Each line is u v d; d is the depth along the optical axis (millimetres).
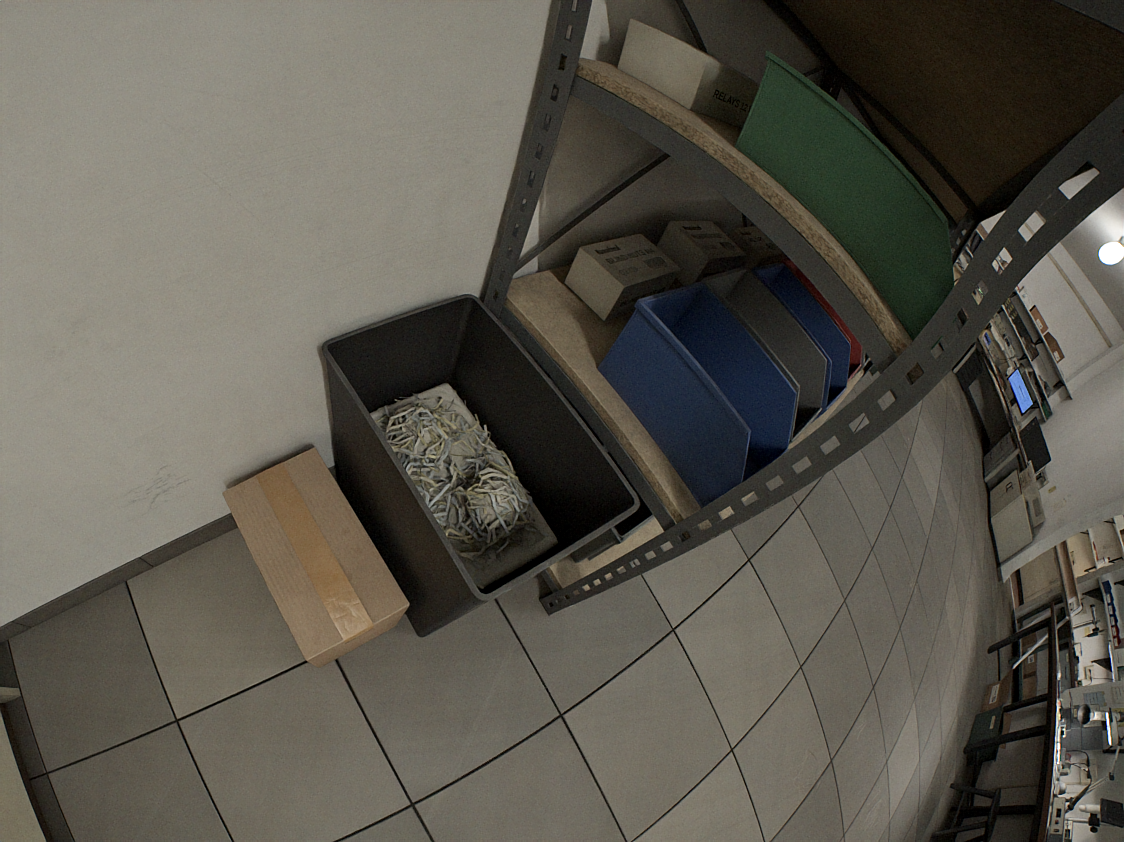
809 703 753
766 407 424
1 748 649
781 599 857
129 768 768
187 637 864
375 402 710
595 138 410
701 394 394
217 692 826
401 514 565
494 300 598
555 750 773
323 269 471
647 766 747
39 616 840
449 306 577
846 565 877
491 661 841
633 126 263
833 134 102
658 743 763
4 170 217
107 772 763
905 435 1073
